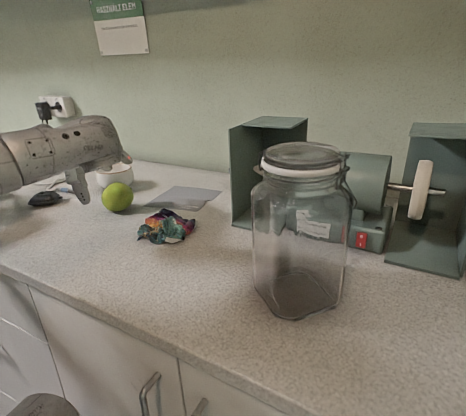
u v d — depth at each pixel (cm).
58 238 66.3
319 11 71.5
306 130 68.2
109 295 49.4
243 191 70.0
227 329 42.2
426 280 49.6
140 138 113.1
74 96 122.0
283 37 77.1
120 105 111.9
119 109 112.9
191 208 76.7
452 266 51.6
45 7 111.9
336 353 38.2
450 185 59.0
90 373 61.5
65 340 61.6
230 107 91.0
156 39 94.8
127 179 87.7
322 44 73.5
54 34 114.8
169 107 101.7
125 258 58.4
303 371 36.2
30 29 119.7
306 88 78.9
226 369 37.0
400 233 61.3
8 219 75.6
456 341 39.6
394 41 66.9
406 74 67.9
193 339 40.9
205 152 101.3
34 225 72.1
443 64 64.7
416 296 46.5
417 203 50.9
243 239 62.7
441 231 61.4
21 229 70.7
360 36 69.4
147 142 112.2
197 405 46.1
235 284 50.4
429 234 60.5
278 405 34.6
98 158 45.5
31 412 53.0
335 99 76.5
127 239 64.6
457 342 39.5
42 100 126.0
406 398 33.4
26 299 63.5
